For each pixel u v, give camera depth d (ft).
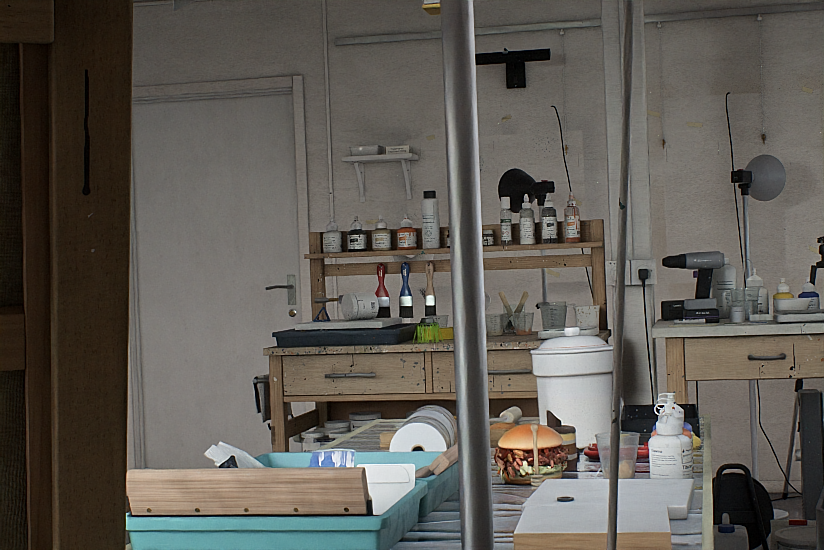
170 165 22.797
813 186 20.441
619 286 2.789
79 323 2.792
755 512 15.978
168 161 22.803
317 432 15.166
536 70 21.265
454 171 2.805
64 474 2.913
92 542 2.999
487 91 21.427
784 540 14.288
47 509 3.042
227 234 22.610
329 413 16.660
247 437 22.591
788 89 20.494
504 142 21.384
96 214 2.715
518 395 14.362
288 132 22.369
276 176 22.422
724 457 20.766
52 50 2.569
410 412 16.159
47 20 2.470
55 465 2.904
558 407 8.946
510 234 15.982
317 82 21.990
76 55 2.582
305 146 22.018
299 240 22.043
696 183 20.791
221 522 5.890
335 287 21.952
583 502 6.662
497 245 16.258
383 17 21.752
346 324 14.913
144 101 22.770
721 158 20.710
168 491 5.902
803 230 20.480
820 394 15.909
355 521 5.773
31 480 3.002
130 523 5.973
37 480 3.006
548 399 8.999
